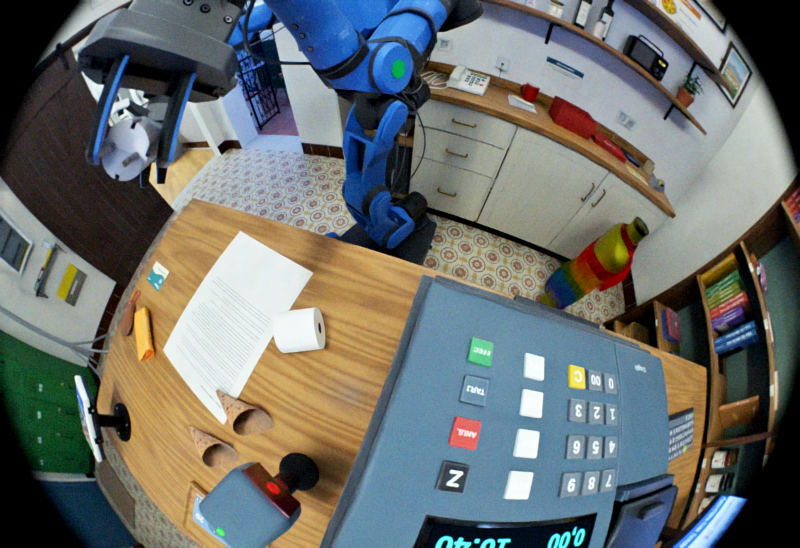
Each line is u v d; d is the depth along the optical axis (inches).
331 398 11.16
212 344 11.91
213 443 8.21
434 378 6.48
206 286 13.74
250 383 11.13
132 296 12.84
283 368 11.72
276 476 7.36
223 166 78.72
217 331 12.34
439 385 6.35
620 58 16.22
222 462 8.40
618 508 3.86
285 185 70.74
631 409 5.46
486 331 7.65
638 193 29.19
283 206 66.25
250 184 71.79
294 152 79.88
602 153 29.77
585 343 7.51
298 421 10.43
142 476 5.86
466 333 7.54
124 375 9.51
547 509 3.62
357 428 10.48
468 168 45.71
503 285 55.71
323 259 14.97
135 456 6.52
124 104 5.73
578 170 33.89
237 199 68.43
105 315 40.92
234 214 16.87
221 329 12.42
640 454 4.05
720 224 16.29
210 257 14.89
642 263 48.05
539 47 27.15
